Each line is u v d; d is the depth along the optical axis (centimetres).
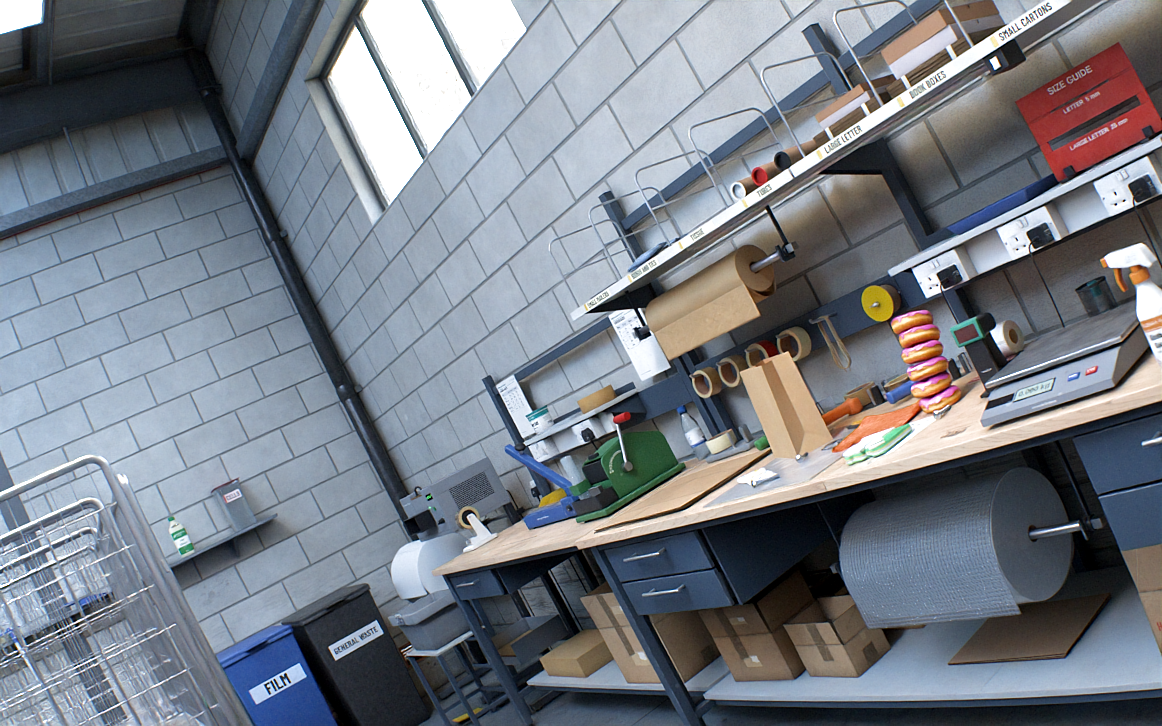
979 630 254.0
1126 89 189.8
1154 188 182.1
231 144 634.8
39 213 560.6
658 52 320.1
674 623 345.8
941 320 272.8
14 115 567.5
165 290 600.3
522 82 382.5
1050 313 244.3
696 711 314.0
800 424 258.6
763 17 280.8
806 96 272.9
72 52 602.2
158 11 607.9
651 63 324.0
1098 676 196.4
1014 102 230.1
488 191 430.9
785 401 258.5
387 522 631.0
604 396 384.3
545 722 438.7
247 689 497.4
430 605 456.4
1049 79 220.2
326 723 514.3
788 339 307.4
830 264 297.7
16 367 537.7
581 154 371.0
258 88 568.9
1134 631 205.7
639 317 339.3
